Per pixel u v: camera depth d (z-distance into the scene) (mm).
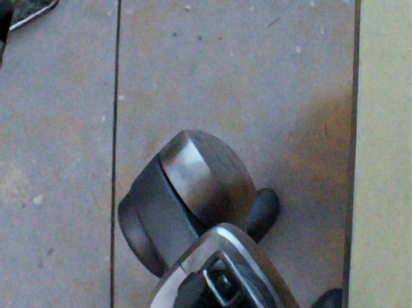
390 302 359
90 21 1364
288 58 1305
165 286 462
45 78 1336
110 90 1317
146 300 1193
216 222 557
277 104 1281
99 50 1343
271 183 1238
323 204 1219
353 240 371
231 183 576
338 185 1227
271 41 1318
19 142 1301
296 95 1283
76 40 1354
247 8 1342
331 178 1231
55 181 1272
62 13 1375
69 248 1231
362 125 389
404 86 394
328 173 1234
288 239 1206
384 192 377
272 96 1286
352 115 423
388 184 378
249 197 636
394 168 380
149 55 1331
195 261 466
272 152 1255
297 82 1290
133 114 1298
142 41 1341
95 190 1261
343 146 1247
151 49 1334
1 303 1208
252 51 1315
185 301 417
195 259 466
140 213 536
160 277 551
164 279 466
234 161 634
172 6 1357
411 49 400
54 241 1237
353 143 402
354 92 418
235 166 622
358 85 397
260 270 463
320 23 1321
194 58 1321
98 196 1257
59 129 1302
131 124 1293
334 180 1230
